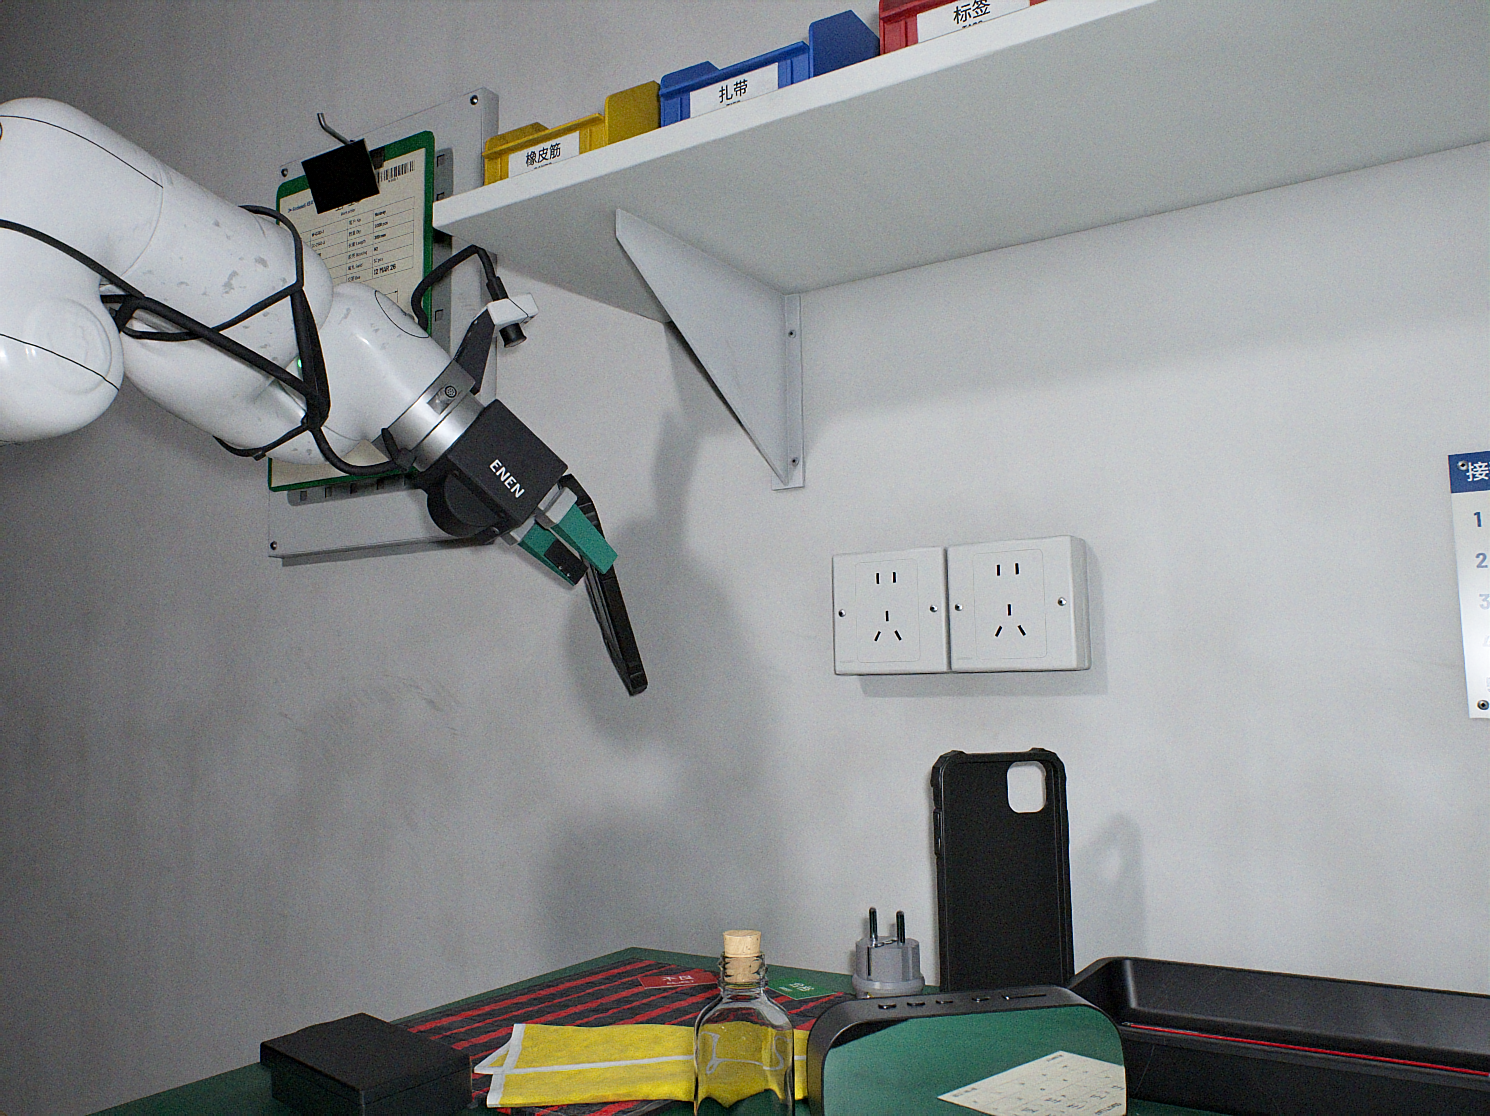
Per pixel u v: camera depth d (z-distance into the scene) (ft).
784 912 2.905
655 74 3.360
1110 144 2.219
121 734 4.496
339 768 3.821
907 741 2.769
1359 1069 1.670
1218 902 2.378
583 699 3.303
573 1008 2.409
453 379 2.515
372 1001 3.647
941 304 2.820
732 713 3.035
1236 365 2.449
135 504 4.581
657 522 3.218
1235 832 2.373
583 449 3.383
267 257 2.118
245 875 4.028
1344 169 2.345
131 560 4.562
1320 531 2.337
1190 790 2.425
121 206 1.850
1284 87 2.017
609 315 3.374
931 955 2.692
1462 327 2.237
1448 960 2.162
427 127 3.760
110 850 4.468
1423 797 2.205
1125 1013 2.290
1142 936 2.451
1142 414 2.543
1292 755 2.329
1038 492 2.652
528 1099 1.827
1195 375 2.491
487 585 3.539
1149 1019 2.269
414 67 3.922
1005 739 2.643
